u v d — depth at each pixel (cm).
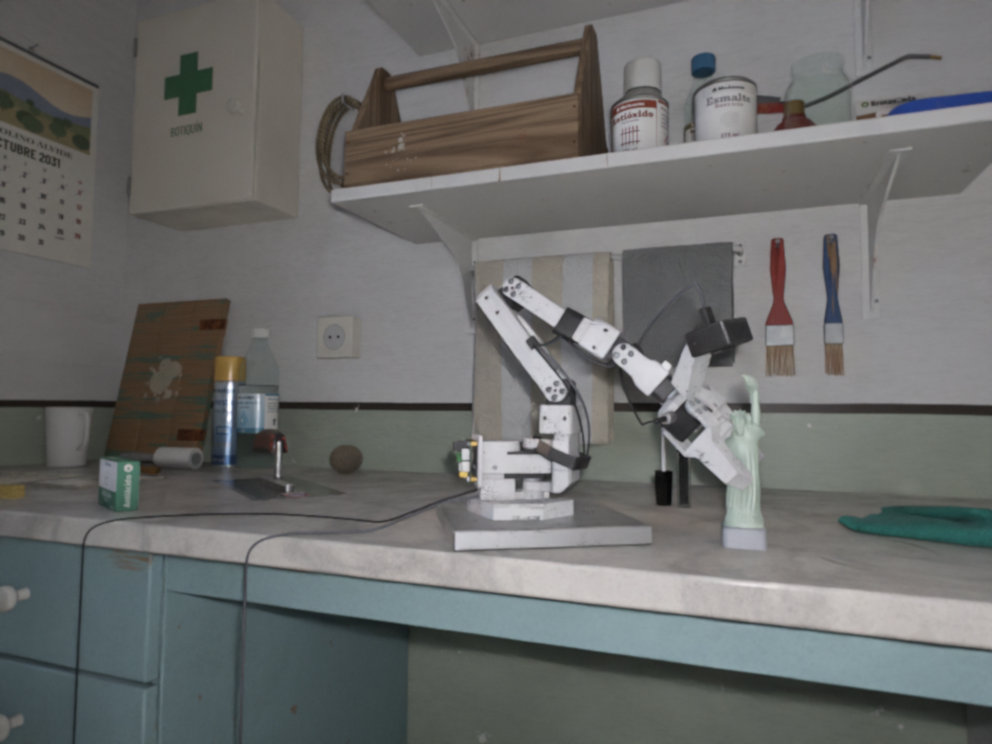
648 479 110.7
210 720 78.3
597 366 108.8
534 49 104.8
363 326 132.7
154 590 71.5
